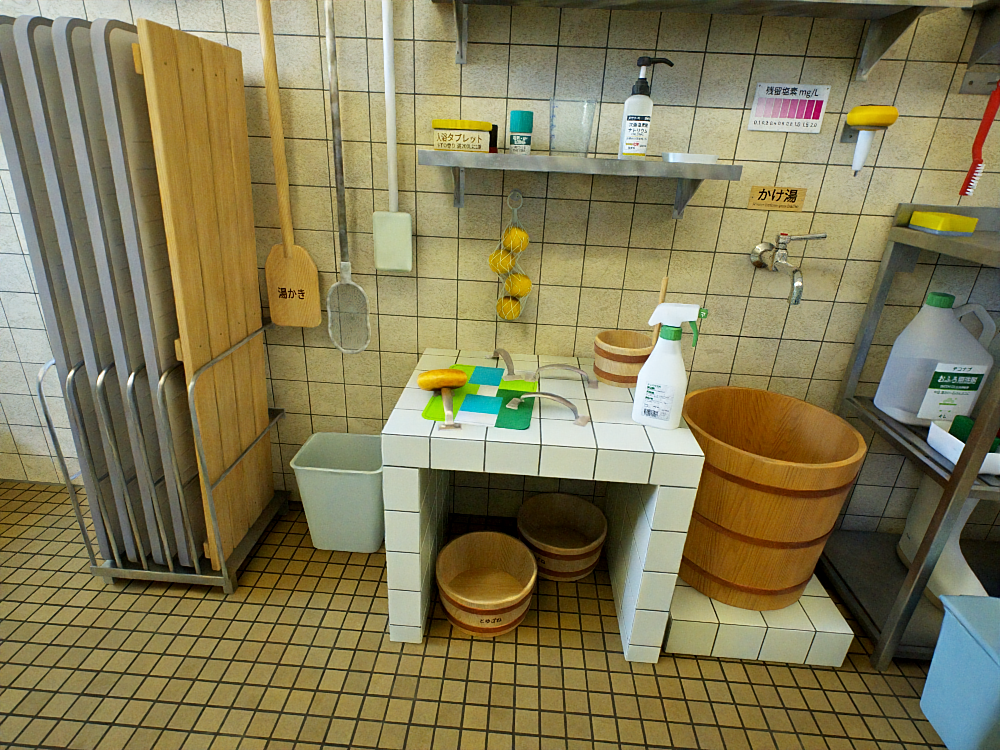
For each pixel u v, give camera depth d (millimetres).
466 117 1167
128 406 1089
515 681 1096
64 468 1137
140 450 1105
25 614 1191
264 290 1347
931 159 1144
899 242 1168
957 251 1007
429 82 1145
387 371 1413
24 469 1612
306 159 1220
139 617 1197
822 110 1118
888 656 1138
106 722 984
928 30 1056
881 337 1299
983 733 942
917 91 1098
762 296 1278
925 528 1309
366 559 1395
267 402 1423
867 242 1216
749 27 1073
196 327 1060
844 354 1321
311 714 1015
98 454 1176
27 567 1318
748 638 1142
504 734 996
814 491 1019
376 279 1320
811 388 1360
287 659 1118
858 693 1106
